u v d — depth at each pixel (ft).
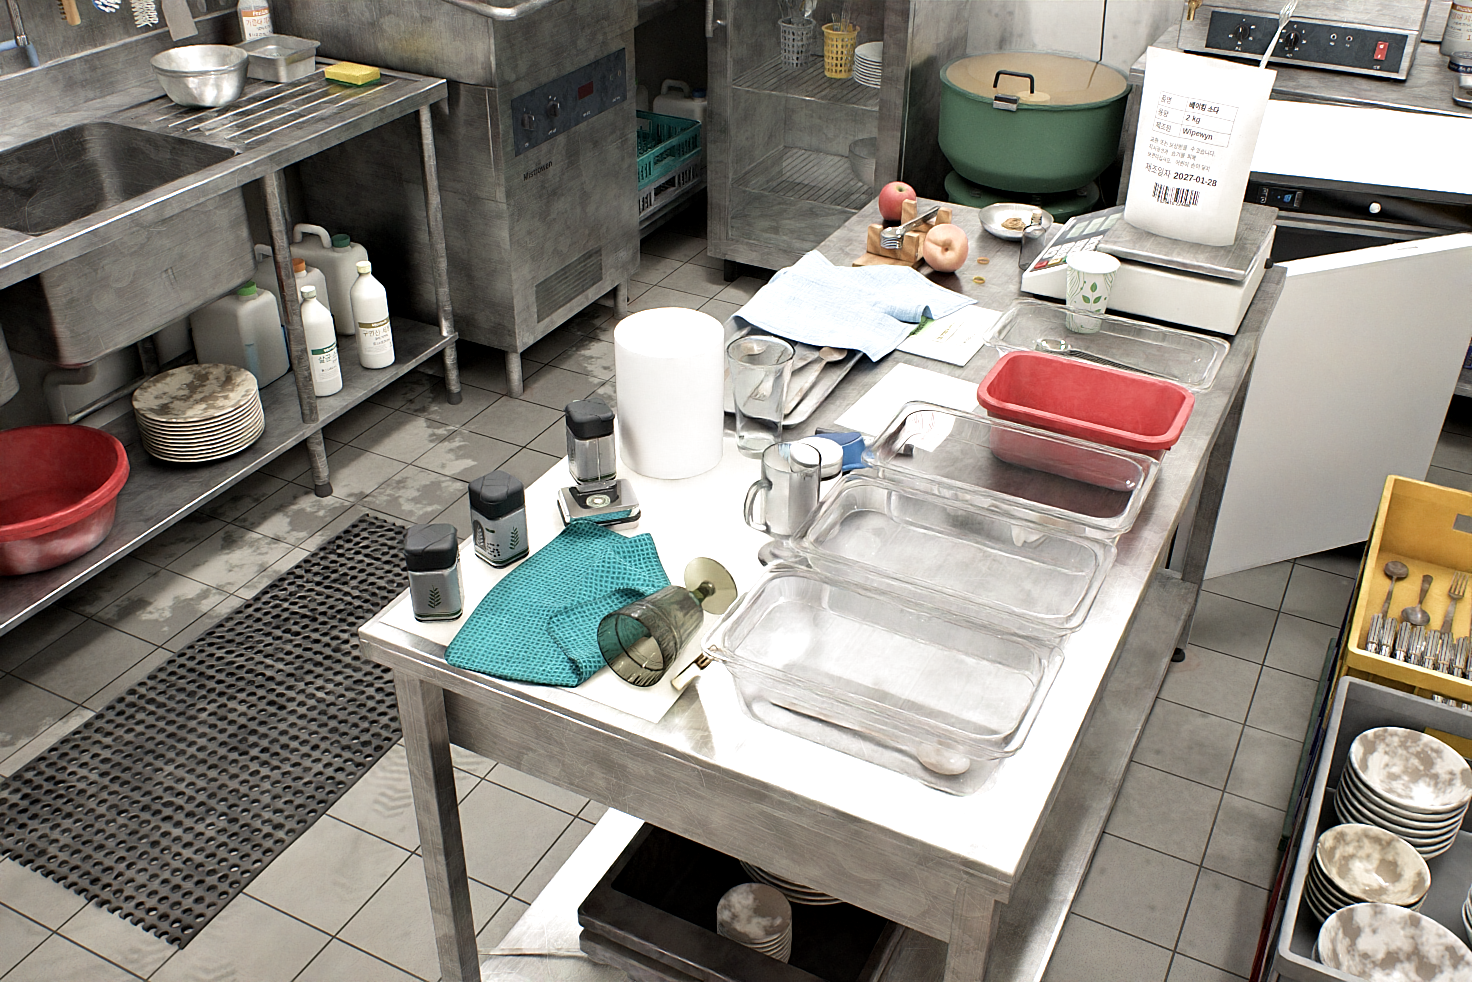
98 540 9.091
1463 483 11.212
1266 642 9.477
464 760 8.435
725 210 13.674
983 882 4.185
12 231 8.089
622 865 6.094
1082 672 4.889
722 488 5.857
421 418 11.894
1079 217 8.023
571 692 4.769
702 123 14.928
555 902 6.702
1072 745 4.591
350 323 11.639
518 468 11.237
